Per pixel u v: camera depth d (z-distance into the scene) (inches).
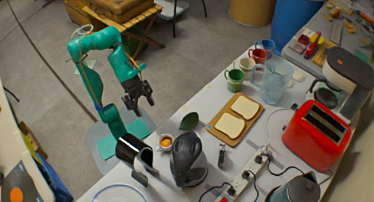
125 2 74.41
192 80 89.26
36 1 145.19
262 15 103.12
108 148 60.29
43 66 97.94
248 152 40.42
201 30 106.78
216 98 47.19
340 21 64.57
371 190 20.48
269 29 107.22
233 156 40.09
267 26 108.61
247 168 37.36
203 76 90.29
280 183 36.95
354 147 42.34
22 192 35.34
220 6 118.96
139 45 90.00
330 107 43.00
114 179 38.04
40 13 130.45
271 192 35.43
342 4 70.74
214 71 91.66
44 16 126.71
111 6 74.33
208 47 99.78
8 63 102.76
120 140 30.66
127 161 30.37
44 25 119.75
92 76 45.00
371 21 64.65
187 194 36.55
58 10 128.50
